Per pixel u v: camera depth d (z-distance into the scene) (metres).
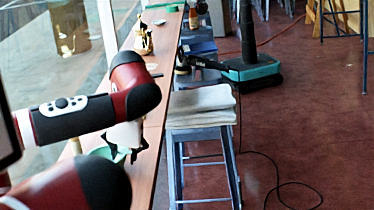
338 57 5.240
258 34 6.545
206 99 2.288
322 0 5.838
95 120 0.983
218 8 6.432
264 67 4.504
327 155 3.273
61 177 0.568
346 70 4.818
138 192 1.232
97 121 0.986
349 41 5.780
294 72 4.941
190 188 3.117
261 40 6.240
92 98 0.989
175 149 2.666
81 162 0.600
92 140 1.563
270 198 2.888
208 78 2.895
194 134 2.273
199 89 2.451
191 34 3.975
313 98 4.243
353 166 3.085
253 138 3.668
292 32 6.456
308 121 3.819
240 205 2.463
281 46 5.881
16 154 0.585
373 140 3.372
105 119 0.994
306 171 3.119
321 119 3.821
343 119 3.766
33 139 0.940
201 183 3.158
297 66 5.108
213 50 3.422
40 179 0.566
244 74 4.446
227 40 6.429
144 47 2.395
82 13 6.592
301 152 3.366
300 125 3.771
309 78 4.726
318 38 6.045
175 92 2.463
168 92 1.895
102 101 0.989
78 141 1.452
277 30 6.641
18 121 0.928
